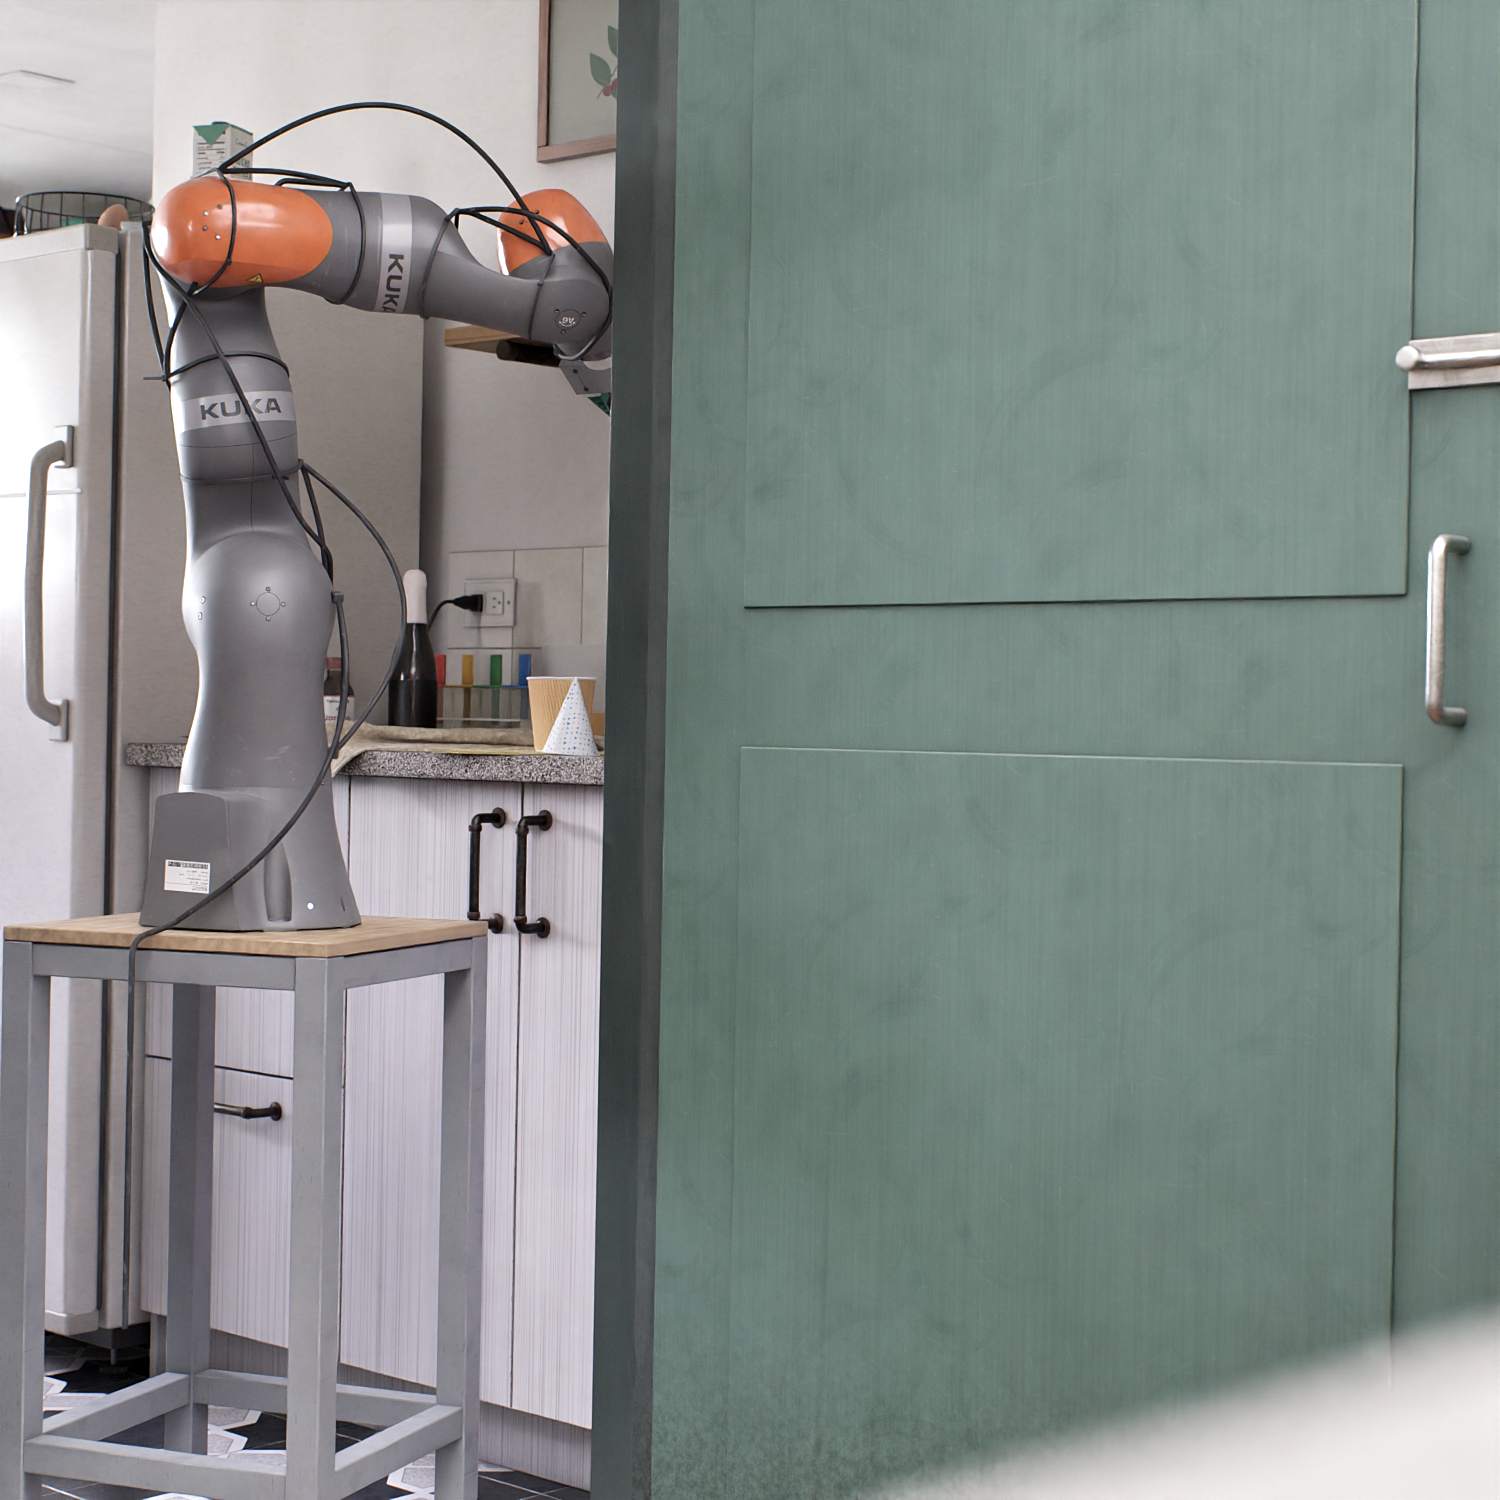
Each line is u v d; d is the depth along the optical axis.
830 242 2.695
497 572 4.198
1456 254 2.247
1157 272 2.438
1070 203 2.502
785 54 2.737
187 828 3.002
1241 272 2.380
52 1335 4.142
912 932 2.617
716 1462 2.787
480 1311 3.232
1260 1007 2.360
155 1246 3.844
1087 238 2.489
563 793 3.302
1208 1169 2.393
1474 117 2.237
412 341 4.234
